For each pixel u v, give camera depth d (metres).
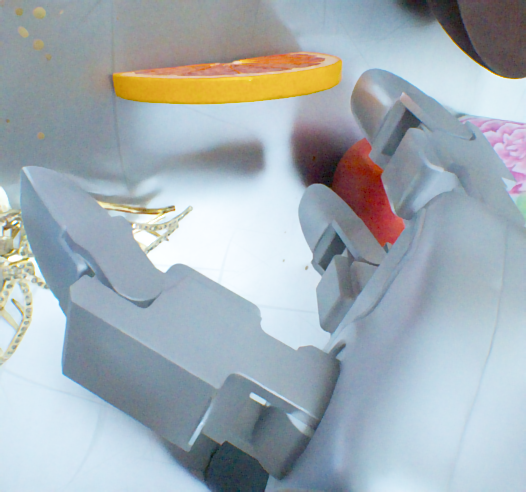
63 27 0.166
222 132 0.219
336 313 0.177
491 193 0.128
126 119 0.190
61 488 0.227
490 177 0.136
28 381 0.199
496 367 0.085
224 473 0.276
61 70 0.170
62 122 0.175
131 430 0.242
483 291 0.094
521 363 0.086
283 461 0.101
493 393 0.083
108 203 0.191
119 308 0.097
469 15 0.290
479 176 0.134
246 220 0.245
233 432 0.110
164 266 0.223
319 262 0.213
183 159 0.211
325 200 0.213
